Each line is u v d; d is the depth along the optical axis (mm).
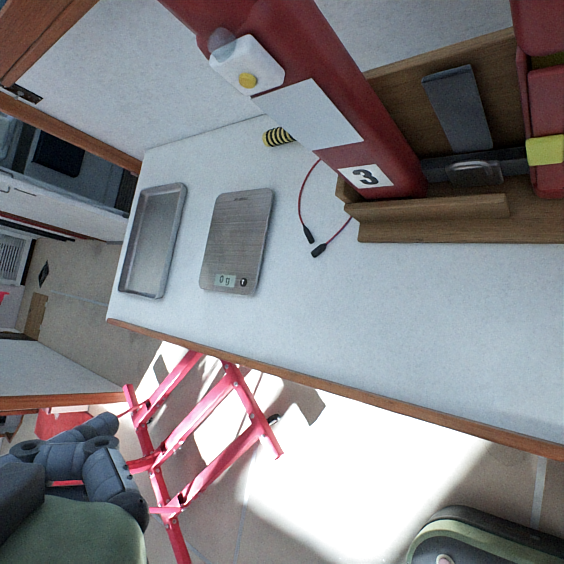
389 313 523
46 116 964
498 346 431
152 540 1985
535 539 926
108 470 154
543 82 236
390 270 536
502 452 1105
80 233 2879
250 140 797
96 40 642
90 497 147
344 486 1388
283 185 707
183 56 647
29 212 2326
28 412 3180
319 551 1393
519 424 402
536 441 374
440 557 930
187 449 1960
